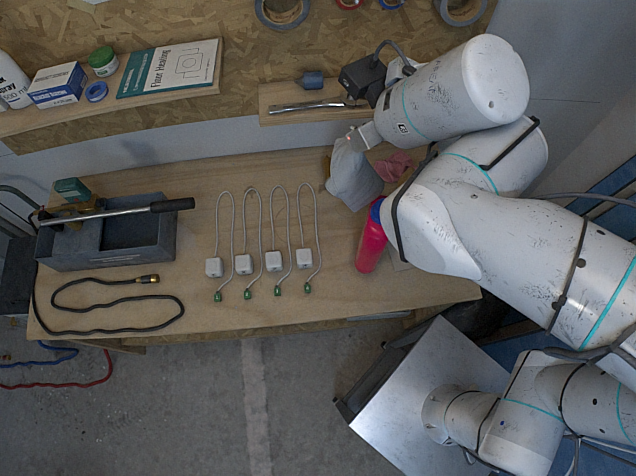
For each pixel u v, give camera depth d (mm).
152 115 915
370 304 971
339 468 1463
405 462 784
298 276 1001
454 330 915
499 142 352
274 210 1083
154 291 978
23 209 1259
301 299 975
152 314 952
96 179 1130
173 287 984
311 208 1087
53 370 1595
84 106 647
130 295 972
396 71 444
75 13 583
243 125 1041
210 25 691
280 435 1522
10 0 522
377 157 1164
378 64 507
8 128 632
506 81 319
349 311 963
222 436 1513
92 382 1571
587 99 1036
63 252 872
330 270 1009
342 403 1293
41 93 609
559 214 267
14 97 619
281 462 1472
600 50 826
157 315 951
